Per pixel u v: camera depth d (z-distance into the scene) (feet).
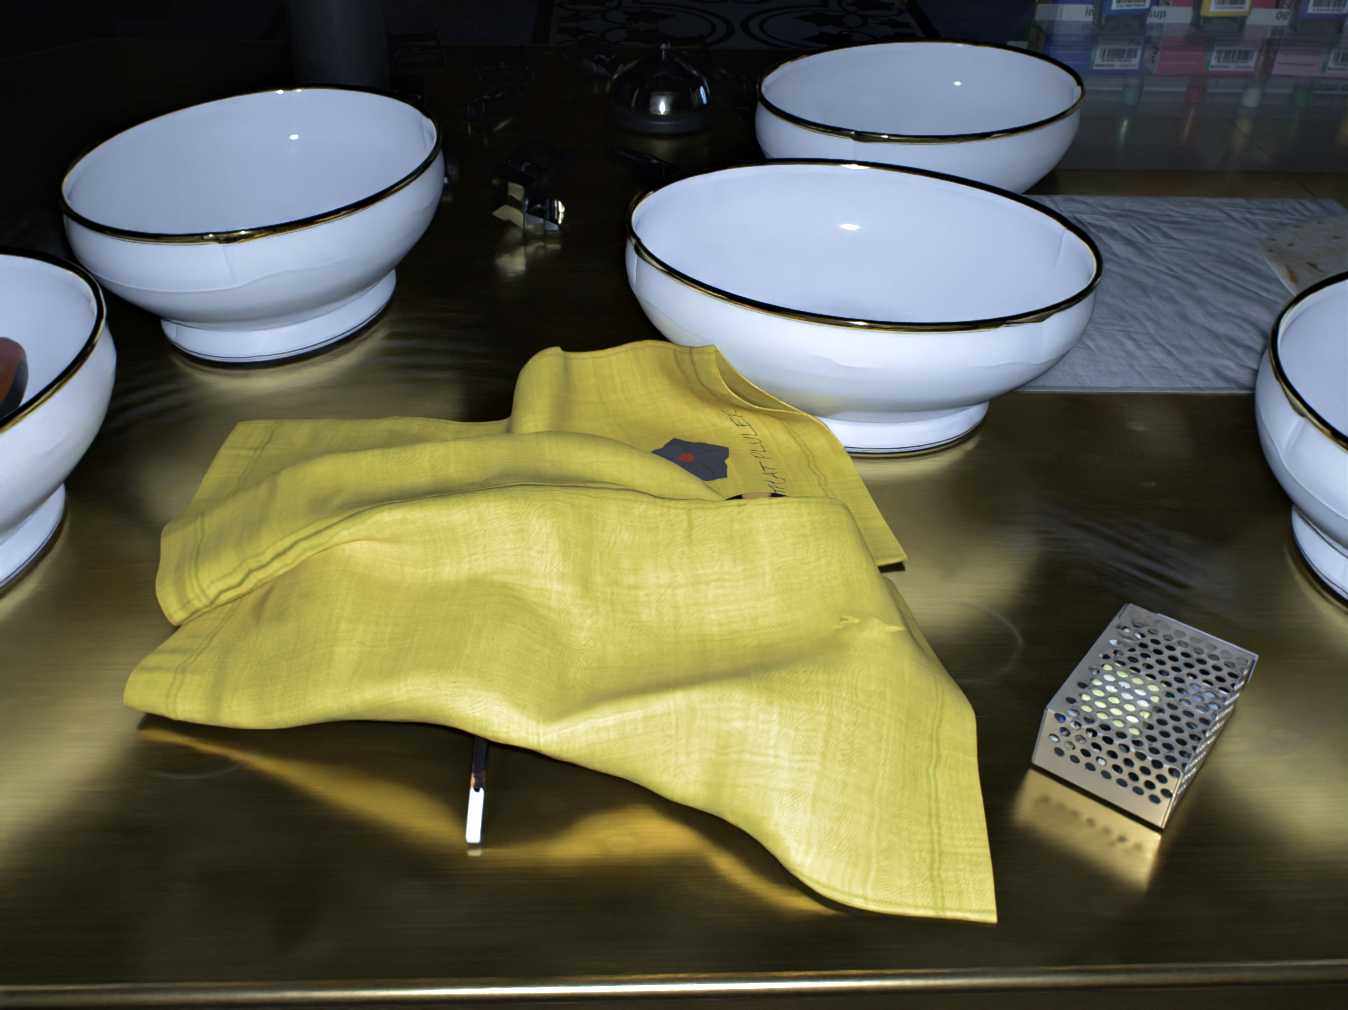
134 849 1.451
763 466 2.102
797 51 4.014
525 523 1.664
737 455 2.122
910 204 2.405
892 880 1.427
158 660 1.650
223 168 2.649
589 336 2.465
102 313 1.844
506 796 1.530
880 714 1.523
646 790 1.543
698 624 1.689
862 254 2.447
